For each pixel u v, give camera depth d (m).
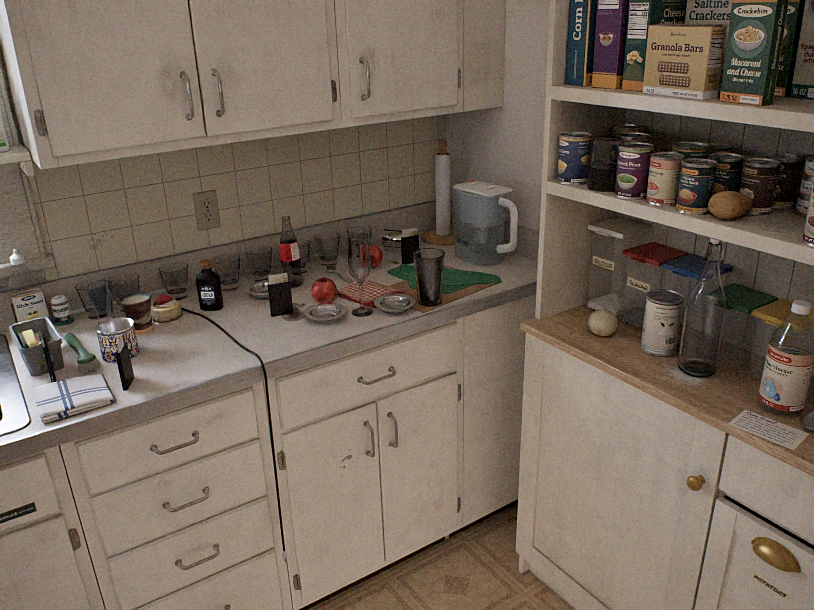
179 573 1.689
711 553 1.504
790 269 1.516
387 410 1.901
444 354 1.954
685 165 1.382
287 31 1.709
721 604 1.524
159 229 2.005
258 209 2.157
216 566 1.745
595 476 1.774
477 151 2.340
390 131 2.332
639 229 1.769
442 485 2.125
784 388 1.356
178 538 1.656
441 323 1.879
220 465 1.657
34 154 1.557
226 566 1.763
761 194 1.371
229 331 1.787
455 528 2.246
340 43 1.809
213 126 1.683
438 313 1.861
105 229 1.921
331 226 2.306
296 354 1.655
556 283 1.841
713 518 1.477
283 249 2.004
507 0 2.051
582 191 1.610
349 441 1.860
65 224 1.858
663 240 1.782
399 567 2.244
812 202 1.190
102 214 1.904
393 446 1.929
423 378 1.938
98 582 1.586
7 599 1.463
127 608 1.637
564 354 1.750
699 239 1.692
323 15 1.747
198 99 1.642
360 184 2.332
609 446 1.705
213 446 1.630
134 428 1.505
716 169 1.423
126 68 1.533
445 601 2.108
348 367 1.779
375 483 1.964
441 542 2.344
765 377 1.388
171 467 1.599
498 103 2.164
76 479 1.479
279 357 1.645
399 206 2.449
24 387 1.546
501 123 2.207
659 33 1.375
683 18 1.459
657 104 1.385
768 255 1.552
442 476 2.112
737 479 1.401
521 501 2.064
